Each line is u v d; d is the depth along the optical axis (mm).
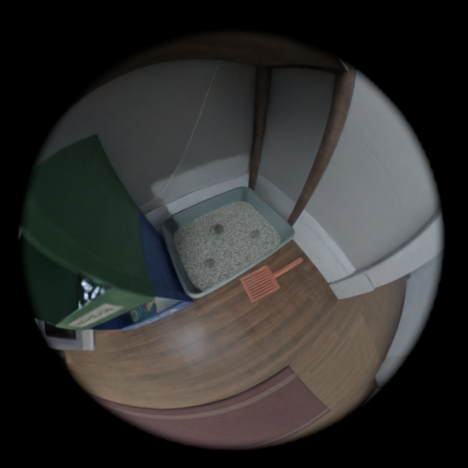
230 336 337
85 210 77
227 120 290
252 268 468
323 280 428
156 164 298
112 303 108
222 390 210
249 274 444
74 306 105
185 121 236
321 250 404
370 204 179
